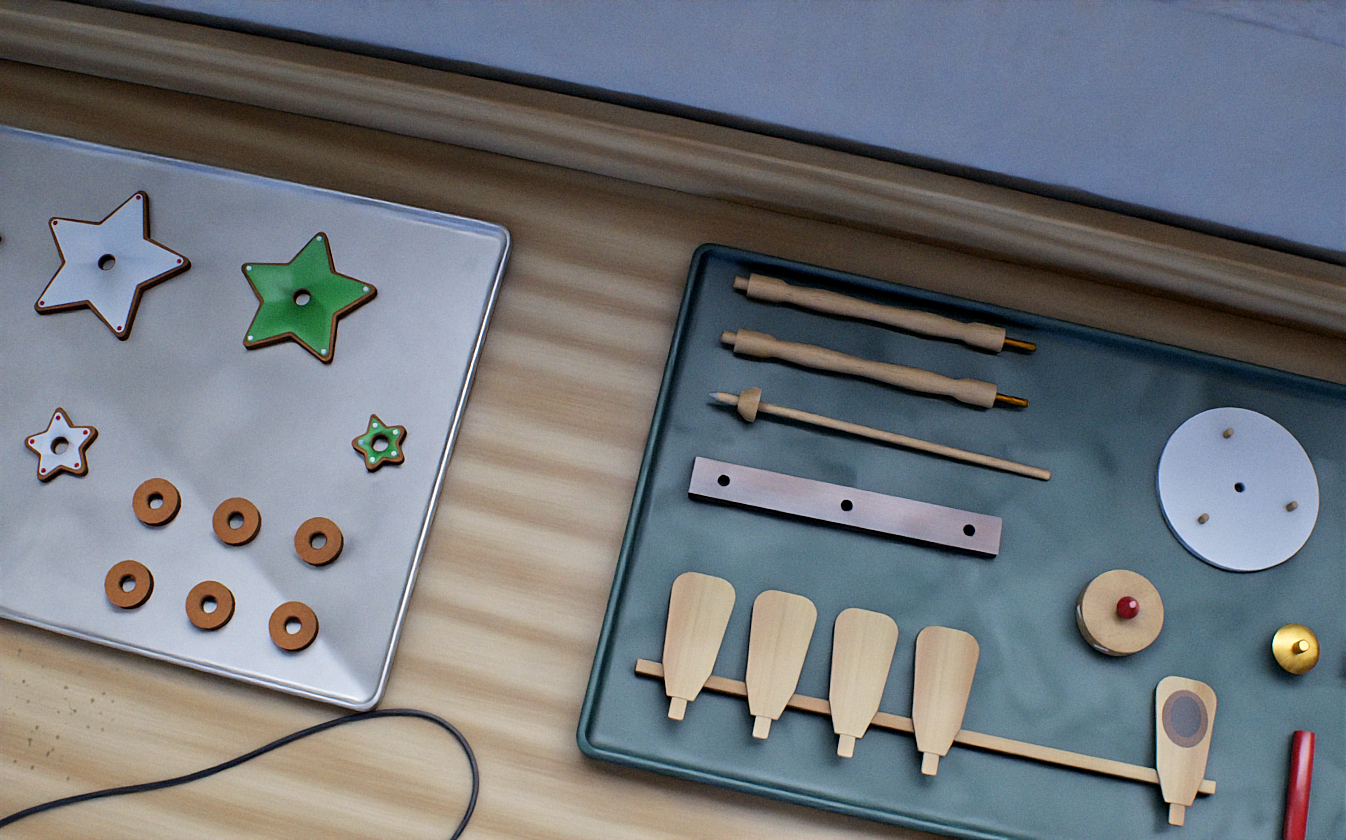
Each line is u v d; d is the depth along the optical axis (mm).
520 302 941
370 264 943
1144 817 837
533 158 970
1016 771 844
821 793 836
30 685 848
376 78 915
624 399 921
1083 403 923
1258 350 946
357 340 925
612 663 858
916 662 858
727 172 930
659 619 869
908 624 872
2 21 939
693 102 911
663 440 905
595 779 842
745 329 919
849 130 901
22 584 864
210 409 906
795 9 794
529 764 844
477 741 847
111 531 878
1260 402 927
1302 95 756
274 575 872
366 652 858
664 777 843
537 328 935
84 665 853
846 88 857
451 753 844
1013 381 927
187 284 934
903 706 855
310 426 904
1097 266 935
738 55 850
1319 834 835
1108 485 905
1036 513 898
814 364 914
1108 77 785
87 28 925
